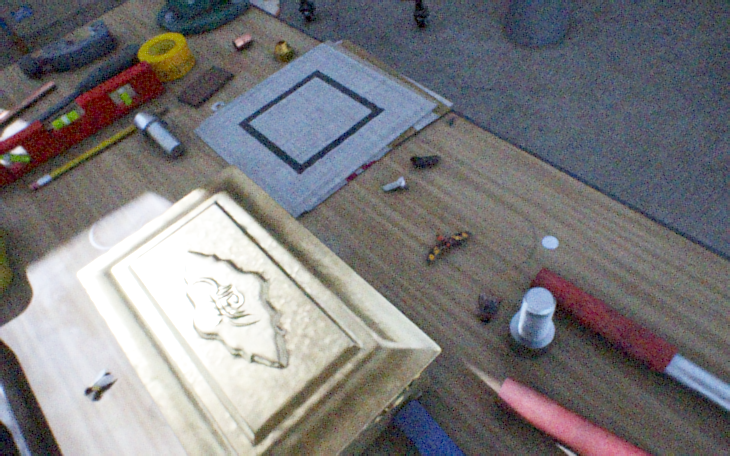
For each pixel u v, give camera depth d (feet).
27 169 1.844
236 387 0.950
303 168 1.618
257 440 0.891
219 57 2.109
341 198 1.541
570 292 1.167
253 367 0.969
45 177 1.786
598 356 1.141
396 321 1.015
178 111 1.932
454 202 1.465
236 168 1.353
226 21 2.257
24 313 1.469
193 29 2.229
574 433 0.993
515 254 1.332
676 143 4.506
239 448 0.890
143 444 1.184
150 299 1.108
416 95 1.743
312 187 1.565
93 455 1.186
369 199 1.522
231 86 1.974
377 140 1.641
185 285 1.109
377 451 1.095
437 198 1.483
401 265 1.366
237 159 1.700
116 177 1.762
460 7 6.302
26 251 1.617
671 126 4.632
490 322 1.230
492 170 1.514
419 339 0.985
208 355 0.999
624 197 4.253
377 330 0.992
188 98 1.938
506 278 1.294
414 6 6.476
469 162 1.547
